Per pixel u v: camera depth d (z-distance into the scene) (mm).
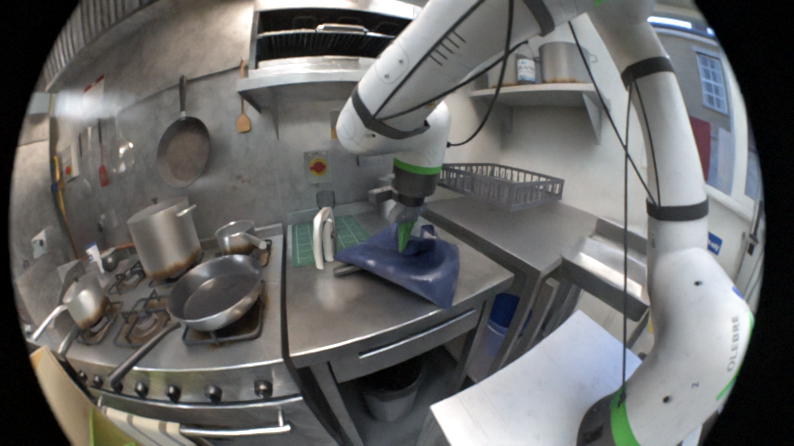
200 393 269
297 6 351
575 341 272
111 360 148
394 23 487
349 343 353
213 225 754
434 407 227
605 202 675
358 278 533
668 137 87
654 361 68
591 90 428
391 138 278
